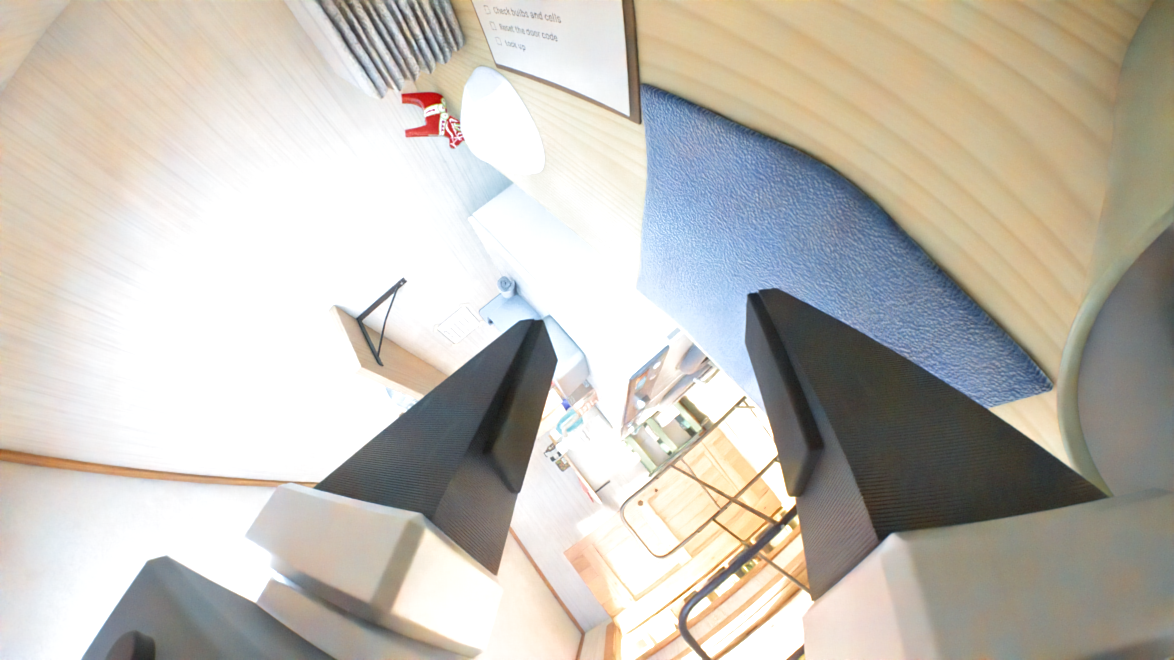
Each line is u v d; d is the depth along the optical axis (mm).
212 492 1147
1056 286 66
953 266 108
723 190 220
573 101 295
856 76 99
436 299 1290
